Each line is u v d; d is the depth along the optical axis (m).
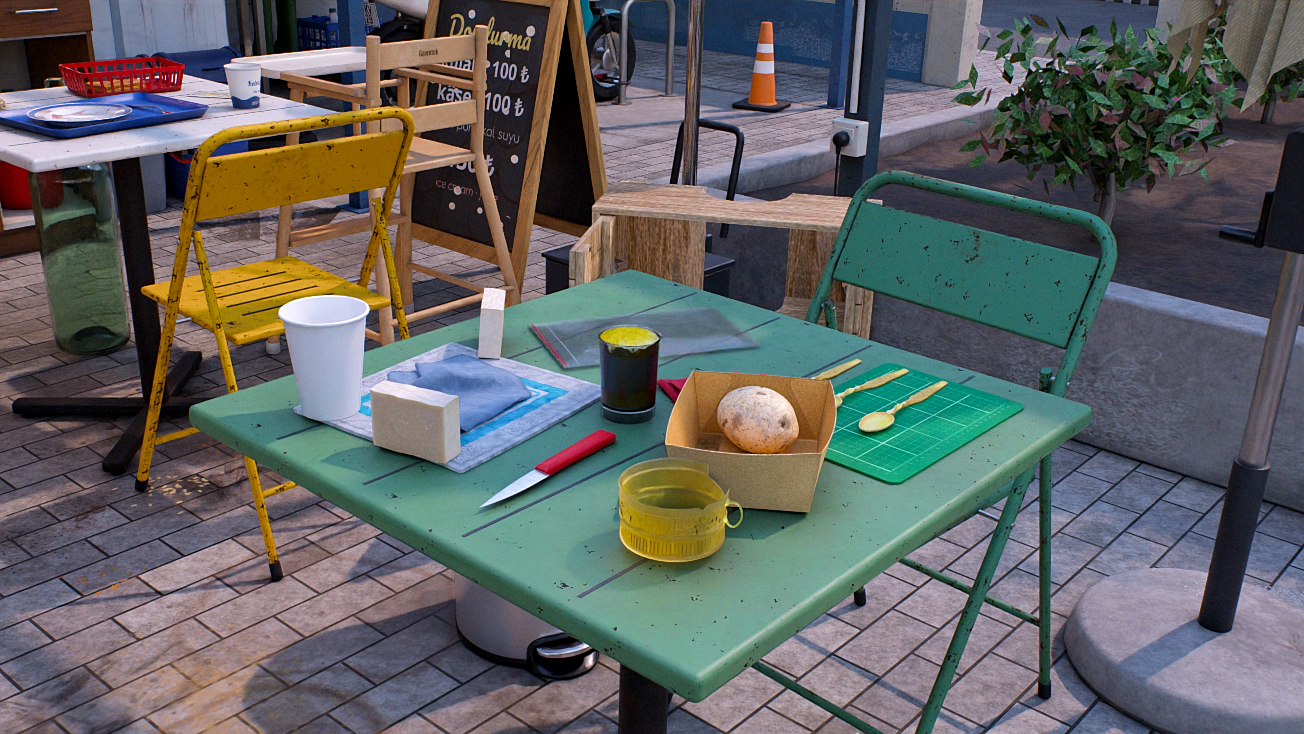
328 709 2.034
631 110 6.875
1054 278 1.790
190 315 2.414
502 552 1.075
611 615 0.991
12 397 3.120
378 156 2.413
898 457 1.265
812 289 2.953
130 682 2.083
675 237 2.967
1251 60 1.735
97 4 4.615
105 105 2.695
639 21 9.465
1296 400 2.704
